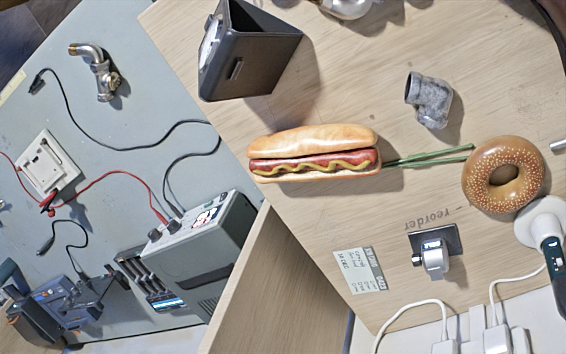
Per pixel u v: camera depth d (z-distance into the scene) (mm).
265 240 626
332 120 506
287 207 587
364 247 596
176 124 696
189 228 708
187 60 502
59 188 799
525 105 444
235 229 686
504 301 606
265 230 636
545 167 477
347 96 487
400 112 483
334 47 460
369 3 404
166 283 766
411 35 435
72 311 1073
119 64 661
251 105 517
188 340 991
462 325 619
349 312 791
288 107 509
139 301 1001
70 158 796
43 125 767
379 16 432
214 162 725
